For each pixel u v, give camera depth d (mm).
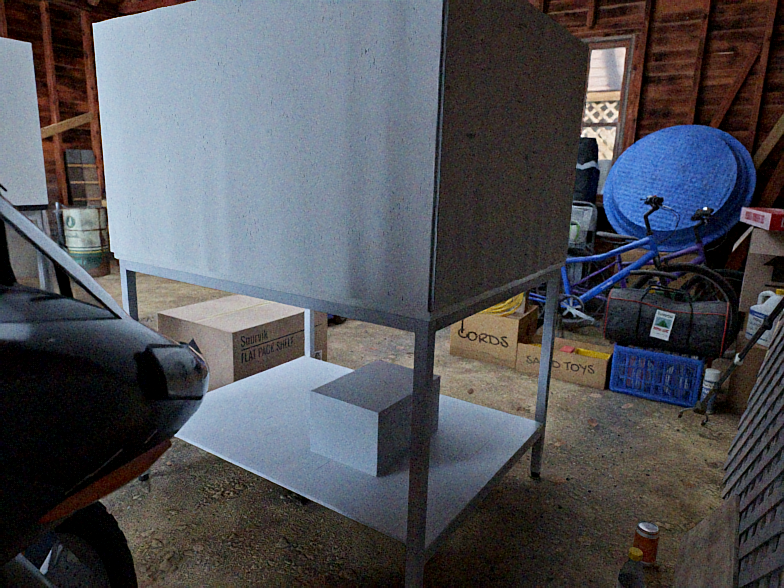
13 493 622
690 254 3900
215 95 1425
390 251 1197
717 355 2703
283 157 1325
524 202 1514
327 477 1654
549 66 1516
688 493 2031
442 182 1117
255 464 1714
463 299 1278
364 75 1162
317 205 1302
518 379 3104
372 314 1280
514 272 1536
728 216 3755
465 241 1242
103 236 5483
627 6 4302
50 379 663
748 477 1628
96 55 1694
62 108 5803
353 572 1587
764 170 4016
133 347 823
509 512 1892
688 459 2281
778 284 2875
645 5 4157
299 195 1321
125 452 779
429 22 1058
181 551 1645
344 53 1178
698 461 2268
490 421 2058
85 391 702
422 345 1216
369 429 1646
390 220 1184
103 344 762
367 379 1867
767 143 3893
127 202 1720
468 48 1131
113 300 4581
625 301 2879
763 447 1557
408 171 1147
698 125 4072
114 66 1647
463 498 1569
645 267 3967
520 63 1347
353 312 1311
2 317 659
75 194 5953
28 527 656
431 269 1159
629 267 3367
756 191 4066
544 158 1583
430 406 1264
